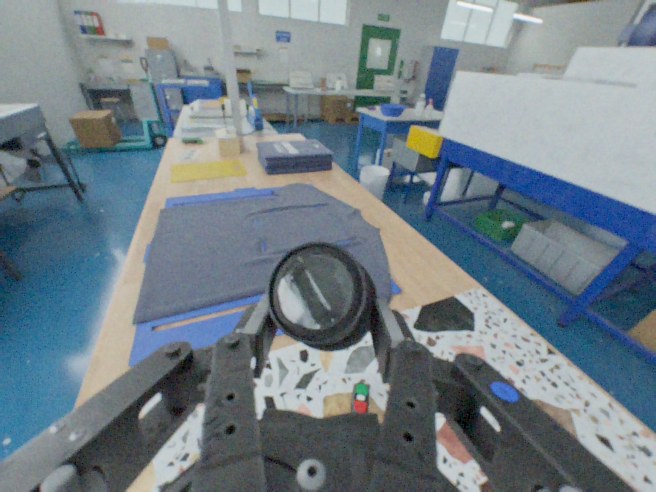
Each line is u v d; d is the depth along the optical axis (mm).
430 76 7291
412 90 7871
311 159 1291
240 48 5651
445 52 7052
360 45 6642
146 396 70
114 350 486
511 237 2502
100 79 5027
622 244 2527
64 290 1628
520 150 1639
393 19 6579
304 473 51
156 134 4119
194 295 595
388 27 6638
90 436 57
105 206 2516
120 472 64
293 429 62
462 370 82
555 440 60
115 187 2869
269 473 52
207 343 504
